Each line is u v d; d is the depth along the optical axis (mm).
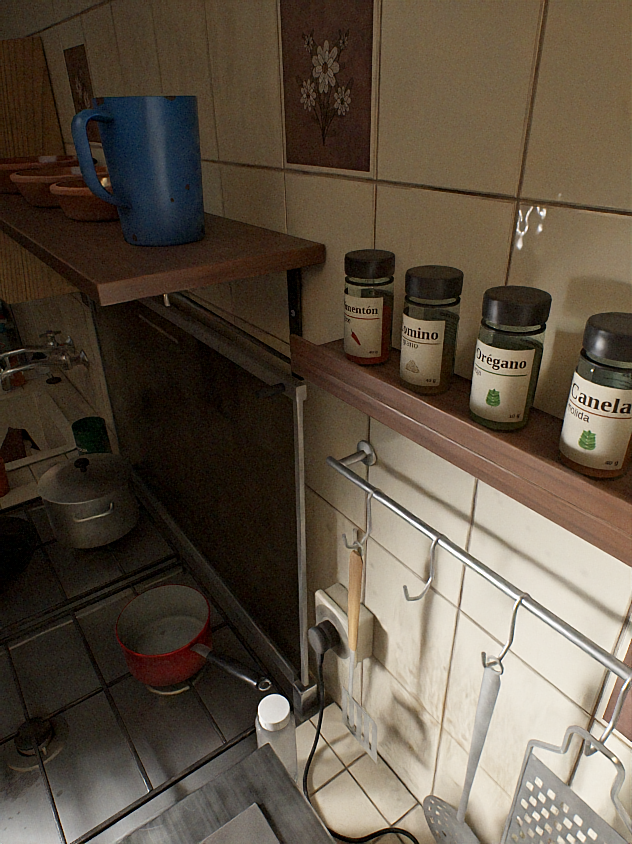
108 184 810
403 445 596
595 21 329
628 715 463
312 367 524
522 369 379
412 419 430
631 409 325
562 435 362
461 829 623
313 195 592
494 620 562
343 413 671
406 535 641
